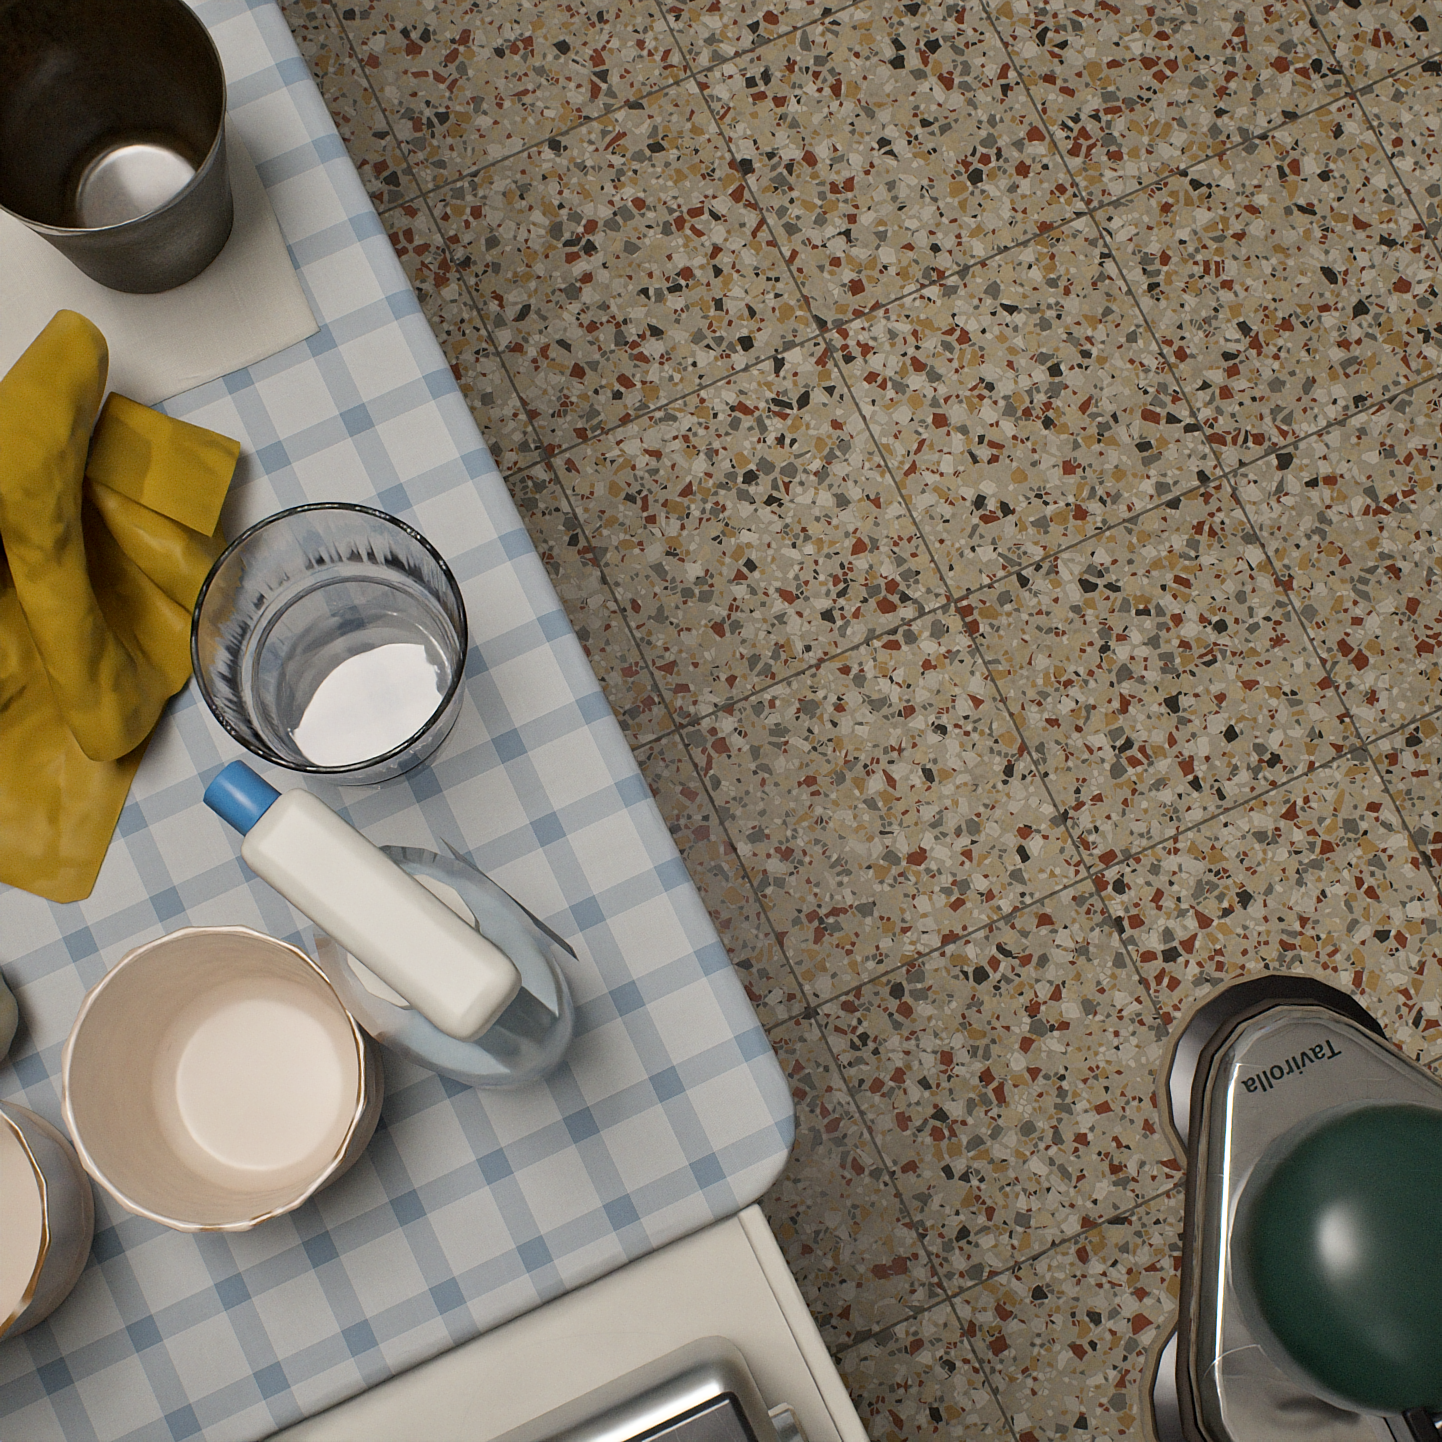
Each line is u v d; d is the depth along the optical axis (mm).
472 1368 878
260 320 907
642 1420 755
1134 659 1791
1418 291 1835
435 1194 863
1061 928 1762
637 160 1841
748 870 1764
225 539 896
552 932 794
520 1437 797
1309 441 1817
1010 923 1762
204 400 903
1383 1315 1578
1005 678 1788
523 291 1824
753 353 1820
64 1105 780
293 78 922
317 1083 861
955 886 1765
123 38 853
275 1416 852
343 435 902
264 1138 858
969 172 1843
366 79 1847
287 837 666
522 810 883
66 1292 853
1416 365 1827
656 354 1819
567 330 1821
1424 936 1765
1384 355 1827
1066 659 1790
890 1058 1746
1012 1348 1718
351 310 909
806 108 1849
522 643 892
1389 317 1832
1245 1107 1671
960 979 1755
